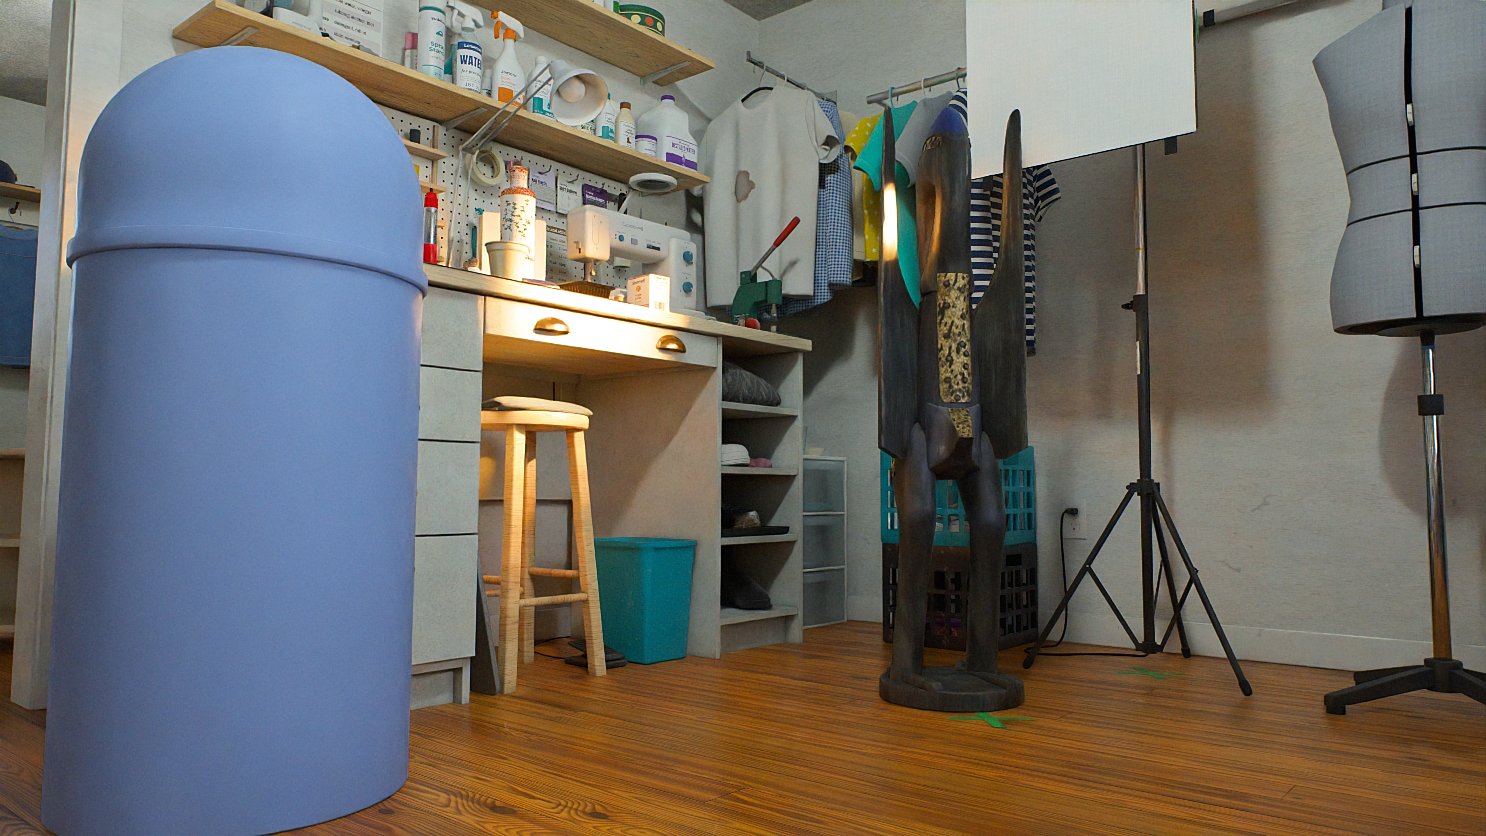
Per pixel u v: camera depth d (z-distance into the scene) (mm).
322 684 1286
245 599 1236
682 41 3442
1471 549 2286
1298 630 2499
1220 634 2173
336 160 1335
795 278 3038
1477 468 2288
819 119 3003
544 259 2494
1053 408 2942
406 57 2557
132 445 1230
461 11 2552
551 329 2184
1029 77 2230
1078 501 2871
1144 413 2409
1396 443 2391
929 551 2053
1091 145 2129
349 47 2256
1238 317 2634
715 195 3259
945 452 2039
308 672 1273
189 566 1219
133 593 1215
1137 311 2434
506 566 2156
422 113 2607
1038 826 1281
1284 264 2571
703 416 2624
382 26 2565
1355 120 2048
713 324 2560
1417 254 1949
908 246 2732
